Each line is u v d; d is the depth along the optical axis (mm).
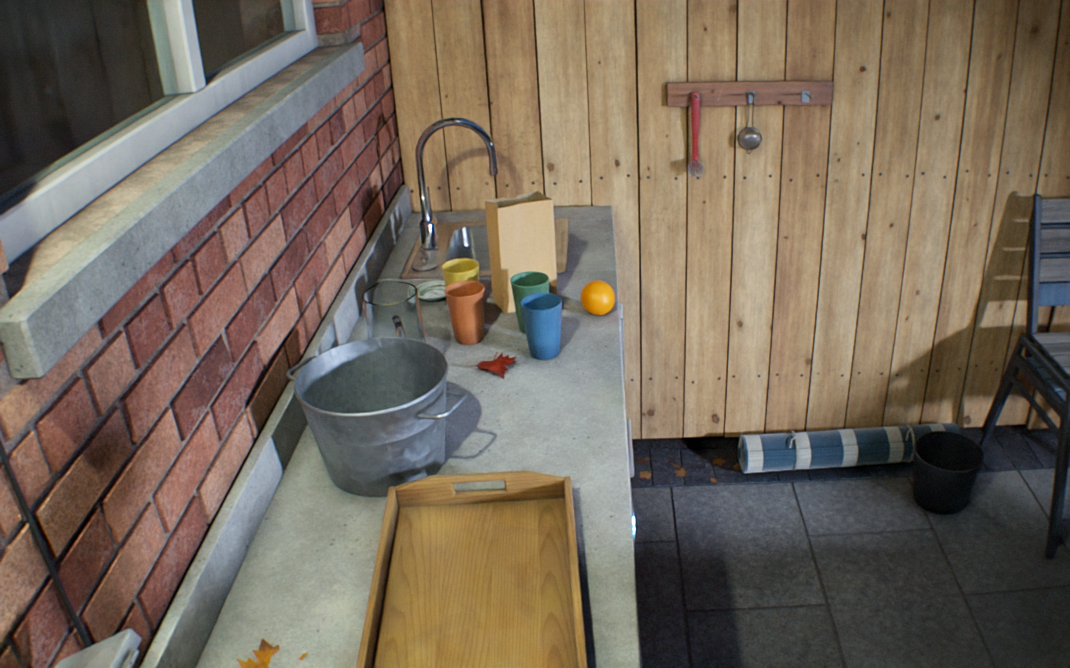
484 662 1147
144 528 1095
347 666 1157
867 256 2795
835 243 2777
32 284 878
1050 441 3050
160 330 1164
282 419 1557
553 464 1549
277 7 2042
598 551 1346
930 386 3016
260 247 1542
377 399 1638
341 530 1411
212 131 1404
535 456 1572
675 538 2742
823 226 2757
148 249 1074
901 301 2867
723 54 2514
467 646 1174
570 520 1345
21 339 819
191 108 1409
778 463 2938
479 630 1199
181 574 1188
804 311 2893
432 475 1526
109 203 1102
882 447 2926
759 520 2789
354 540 1389
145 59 2392
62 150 2520
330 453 1457
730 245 2793
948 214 2718
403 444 1440
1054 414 3040
